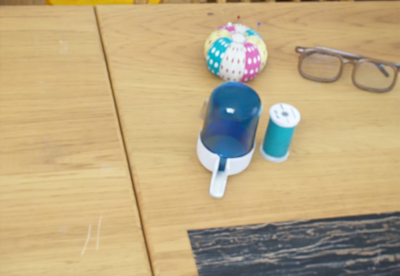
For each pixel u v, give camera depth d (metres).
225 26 0.915
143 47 0.940
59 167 0.773
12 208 0.725
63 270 0.681
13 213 0.721
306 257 0.729
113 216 0.735
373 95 0.932
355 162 0.838
